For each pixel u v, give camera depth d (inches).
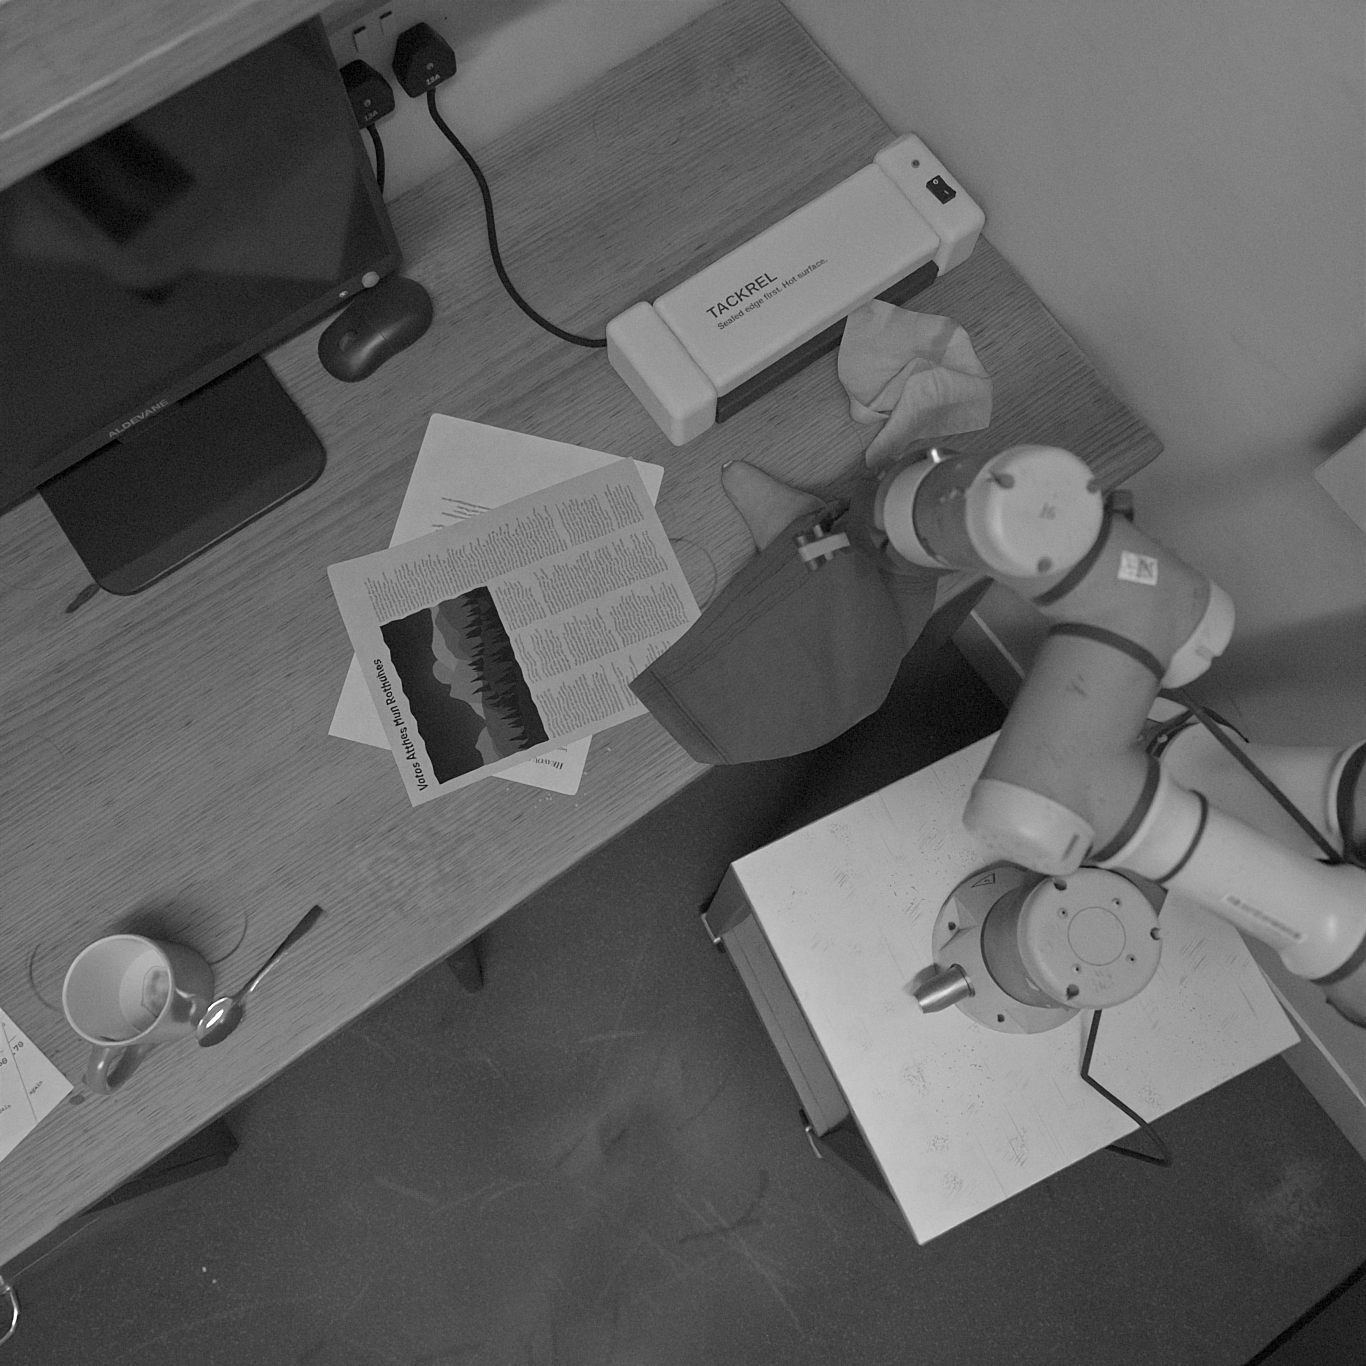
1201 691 52.86
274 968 39.85
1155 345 42.22
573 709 41.82
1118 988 32.24
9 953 39.95
